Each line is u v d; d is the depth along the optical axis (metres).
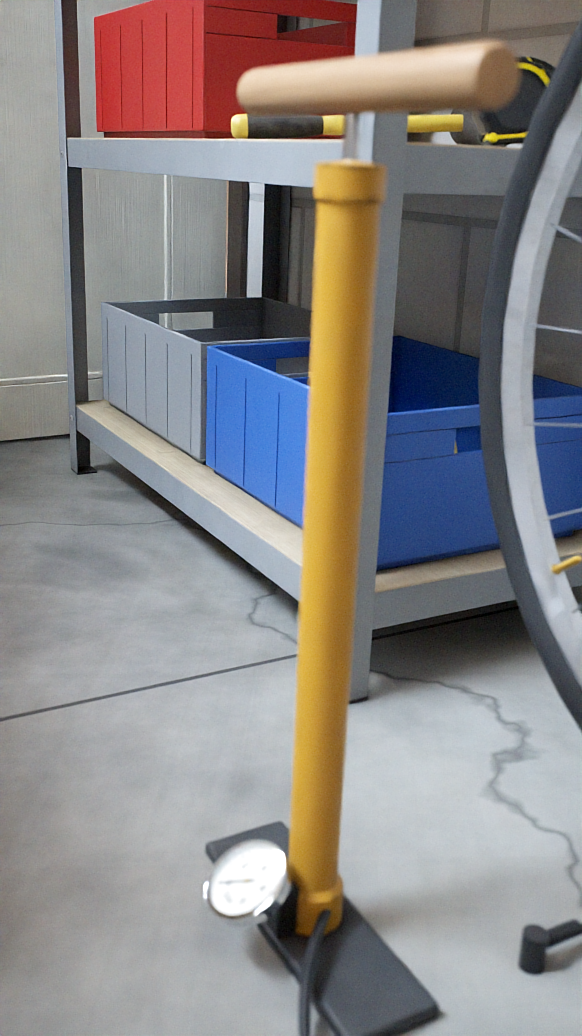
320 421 0.600
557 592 0.777
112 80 1.494
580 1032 0.659
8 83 1.725
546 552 0.785
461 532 1.096
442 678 1.105
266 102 0.615
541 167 0.728
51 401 1.927
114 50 1.471
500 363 0.826
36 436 1.933
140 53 1.390
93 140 1.466
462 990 0.689
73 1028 0.647
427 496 1.058
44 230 1.830
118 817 0.854
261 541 1.152
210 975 0.693
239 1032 0.649
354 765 0.940
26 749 0.945
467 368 1.327
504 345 0.787
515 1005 0.678
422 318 1.493
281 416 1.167
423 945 0.727
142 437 1.534
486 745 0.981
